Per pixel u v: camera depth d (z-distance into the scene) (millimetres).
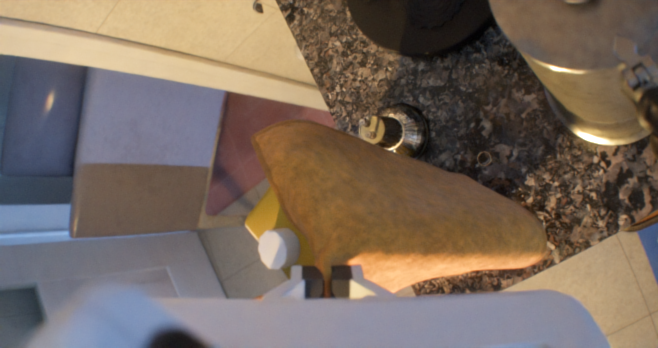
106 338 58
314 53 496
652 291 1016
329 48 485
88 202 1188
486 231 287
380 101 451
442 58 414
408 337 160
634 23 163
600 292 1100
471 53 398
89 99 1124
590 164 342
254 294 1786
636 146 320
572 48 179
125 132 1219
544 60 187
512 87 378
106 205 1232
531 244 306
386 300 184
